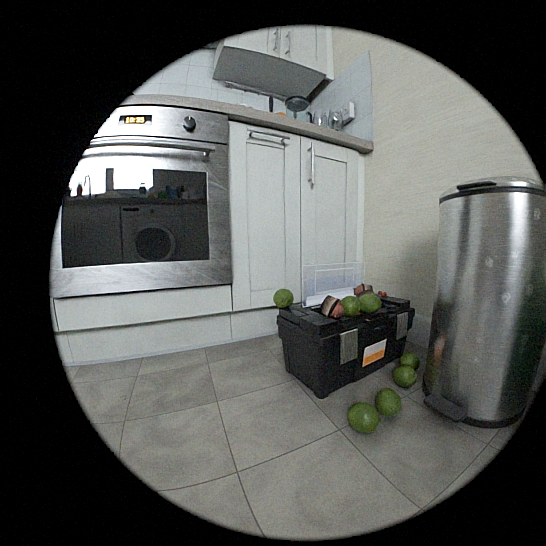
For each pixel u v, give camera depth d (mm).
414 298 915
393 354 760
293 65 1088
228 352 841
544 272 360
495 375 414
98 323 640
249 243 858
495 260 397
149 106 585
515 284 380
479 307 427
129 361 735
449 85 658
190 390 601
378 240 1063
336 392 607
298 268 967
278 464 386
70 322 593
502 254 387
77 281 567
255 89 1248
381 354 698
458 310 467
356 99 1073
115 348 725
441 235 522
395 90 869
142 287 663
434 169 780
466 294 448
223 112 699
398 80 844
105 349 708
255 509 296
